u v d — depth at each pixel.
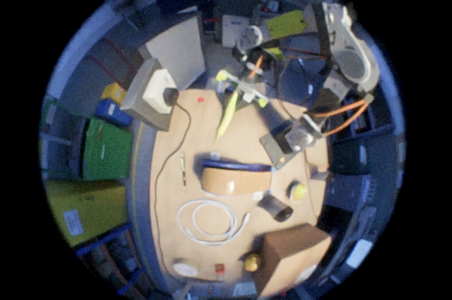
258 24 0.127
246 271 0.242
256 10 0.623
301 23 0.057
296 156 0.334
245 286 0.207
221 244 0.273
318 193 0.306
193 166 0.330
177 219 0.289
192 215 0.294
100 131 0.620
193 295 0.153
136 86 0.172
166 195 0.311
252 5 0.667
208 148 0.340
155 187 0.309
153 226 0.285
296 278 0.104
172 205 0.305
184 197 0.311
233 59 1.467
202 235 0.286
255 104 0.368
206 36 1.421
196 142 0.343
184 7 0.716
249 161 0.333
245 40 0.165
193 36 0.690
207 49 1.530
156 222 0.284
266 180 0.251
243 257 0.263
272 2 0.451
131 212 1.030
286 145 0.289
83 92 0.450
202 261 0.258
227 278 0.232
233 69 1.419
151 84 0.196
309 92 0.417
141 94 0.183
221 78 0.272
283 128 0.343
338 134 1.145
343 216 0.657
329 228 0.880
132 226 0.981
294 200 0.278
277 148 0.330
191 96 0.374
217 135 0.347
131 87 0.173
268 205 0.290
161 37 0.470
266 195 0.312
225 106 0.365
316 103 0.137
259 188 0.235
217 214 0.302
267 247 0.229
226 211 0.297
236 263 0.256
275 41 0.150
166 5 0.579
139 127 1.255
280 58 0.187
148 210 1.055
